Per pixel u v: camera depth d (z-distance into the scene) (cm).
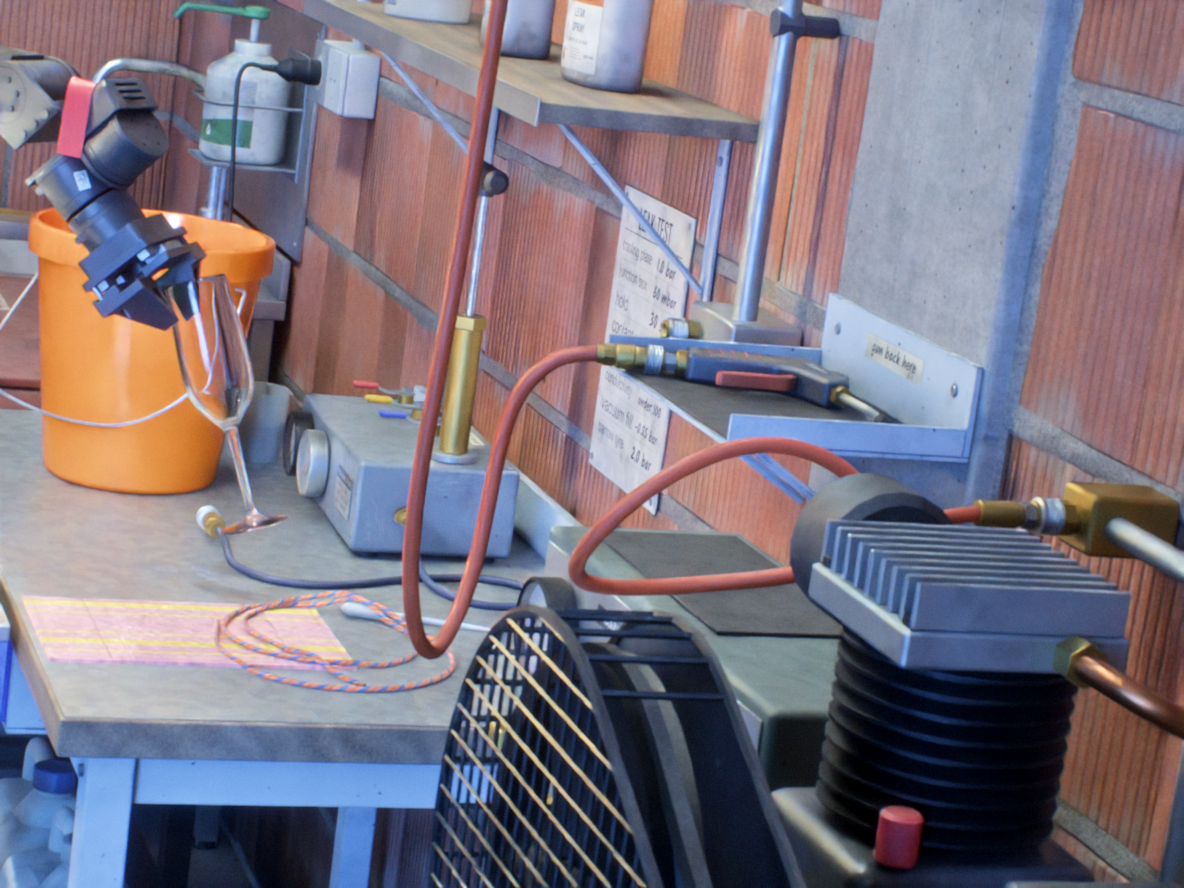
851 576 151.6
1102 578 149.3
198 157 441.3
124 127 242.4
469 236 219.6
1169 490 197.6
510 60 297.6
